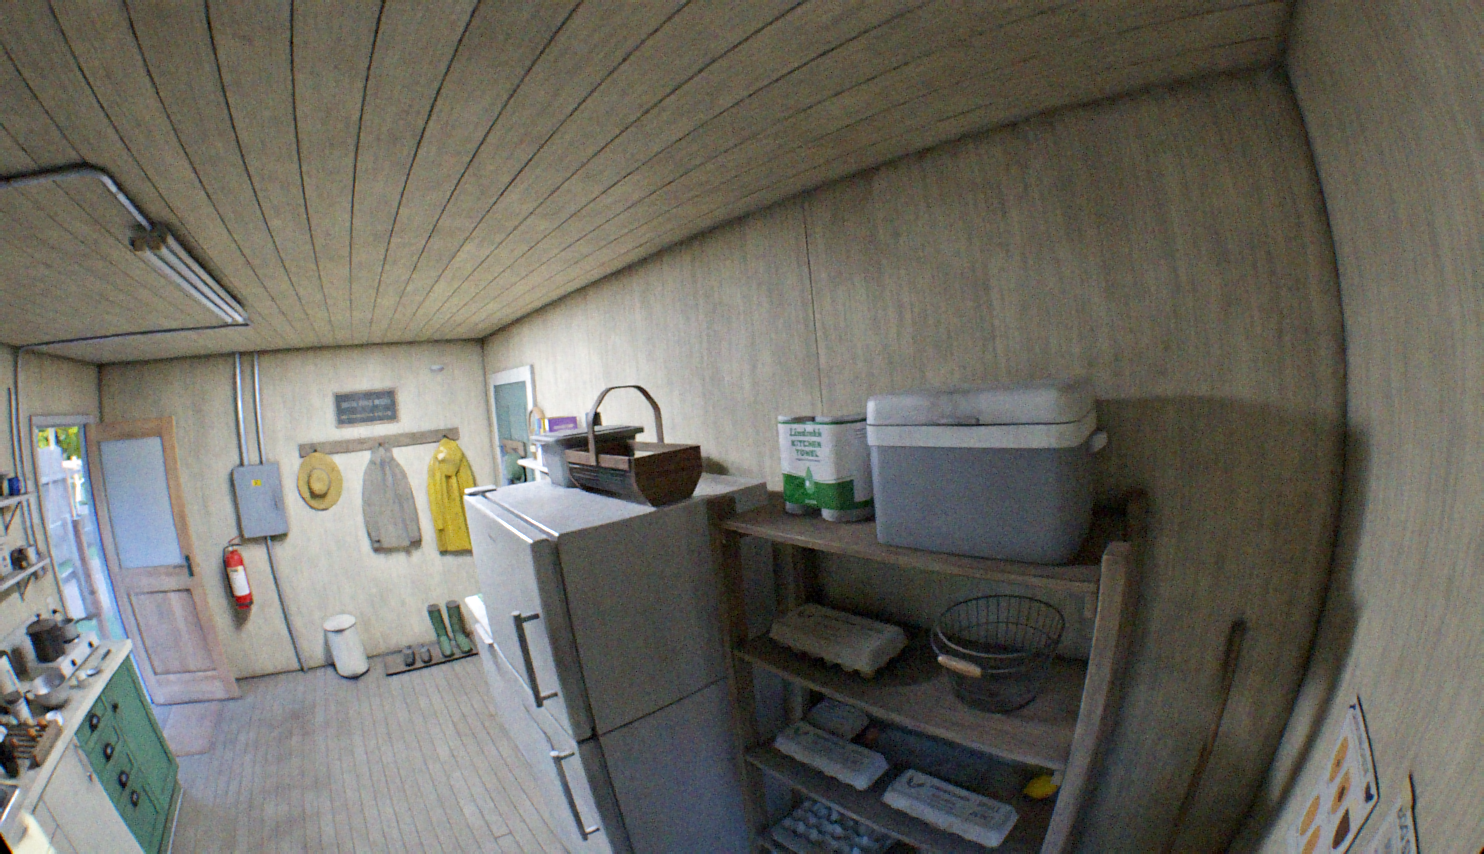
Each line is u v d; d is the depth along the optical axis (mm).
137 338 1412
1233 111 573
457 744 2153
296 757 1638
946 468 789
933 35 631
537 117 787
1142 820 672
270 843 982
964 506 769
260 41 363
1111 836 719
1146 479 779
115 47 201
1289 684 497
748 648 1170
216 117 449
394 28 458
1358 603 332
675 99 803
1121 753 753
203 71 348
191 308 1291
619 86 735
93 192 395
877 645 991
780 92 809
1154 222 735
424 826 1471
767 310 1495
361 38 450
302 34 392
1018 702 779
